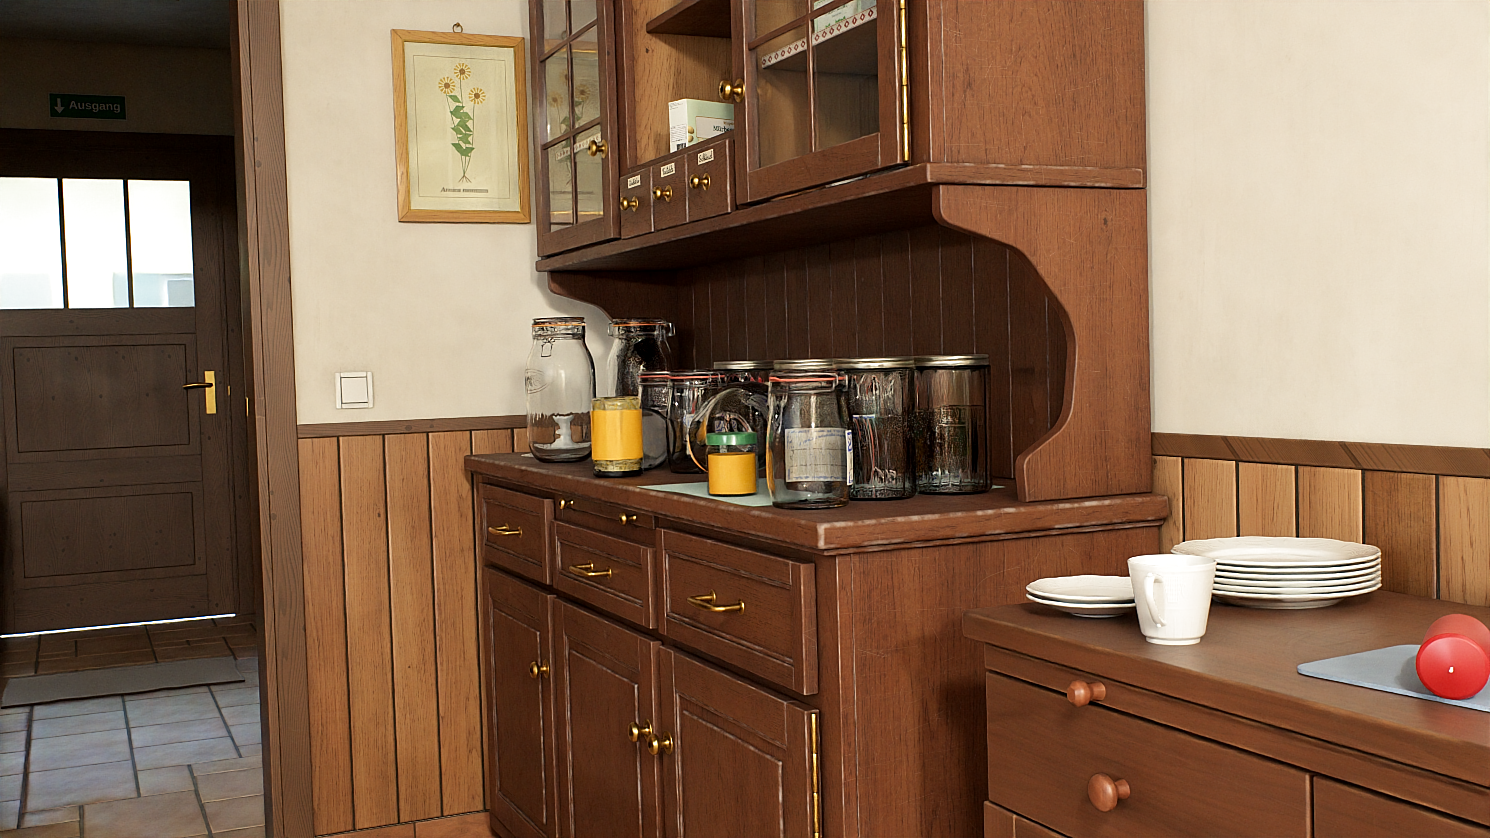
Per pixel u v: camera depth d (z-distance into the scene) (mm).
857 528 1742
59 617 6419
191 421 6630
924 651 1812
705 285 3266
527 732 2949
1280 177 1750
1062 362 2106
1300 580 1494
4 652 5992
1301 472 1733
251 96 3151
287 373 3194
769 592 1899
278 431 3189
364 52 3258
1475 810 1009
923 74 1816
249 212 3153
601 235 2861
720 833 2068
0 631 6325
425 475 3333
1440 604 1524
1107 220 1920
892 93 1843
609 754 2492
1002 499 1935
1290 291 1743
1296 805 1167
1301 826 1163
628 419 2492
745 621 1972
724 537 2060
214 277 6642
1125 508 1903
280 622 3202
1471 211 1515
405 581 3321
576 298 3316
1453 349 1542
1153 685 1294
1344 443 1670
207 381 6638
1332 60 1671
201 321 6625
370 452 3281
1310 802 1157
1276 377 1770
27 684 5314
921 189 1876
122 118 6493
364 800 3296
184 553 6627
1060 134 1886
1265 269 1778
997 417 2260
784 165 2127
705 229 2421
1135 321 1944
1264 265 1779
